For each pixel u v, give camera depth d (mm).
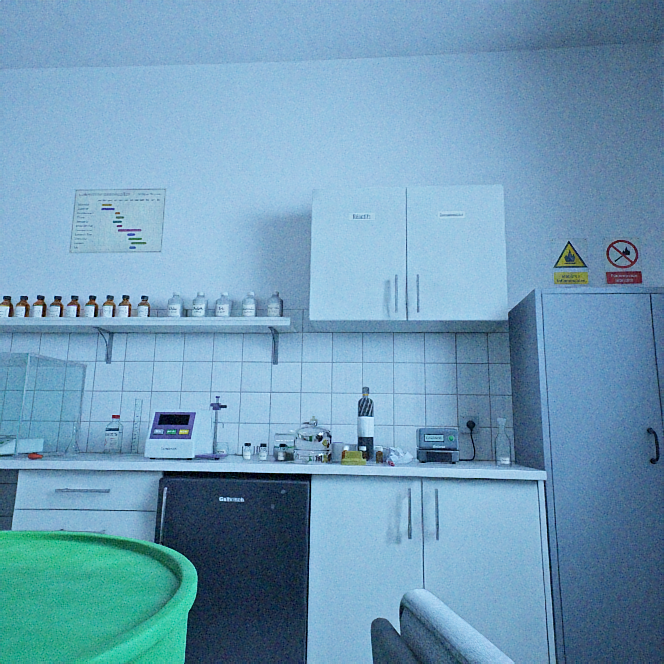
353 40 2803
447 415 2554
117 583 521
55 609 449
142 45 2876
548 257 2651
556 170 2727
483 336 2607
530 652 1808
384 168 2807
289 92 2932
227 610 1871
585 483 2027
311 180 2829
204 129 2934
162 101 2986
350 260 2417
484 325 2437
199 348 2714
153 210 2870
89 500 2019
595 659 1923
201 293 2647
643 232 2634
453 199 2429
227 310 2612
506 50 2865
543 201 2704
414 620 423
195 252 2810
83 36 2827
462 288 2352
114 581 528
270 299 2588
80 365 2608
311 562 1914
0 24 2769
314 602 1890
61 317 2590
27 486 2048
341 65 2935
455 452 2183
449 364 2596
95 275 2832
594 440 2052
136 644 364
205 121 2942
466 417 2500
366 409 2201
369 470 1916
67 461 2013
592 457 2042
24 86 3072
